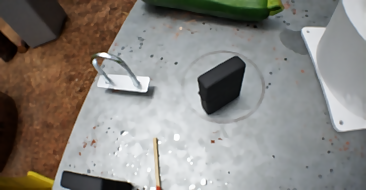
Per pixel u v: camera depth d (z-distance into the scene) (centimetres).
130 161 16.9
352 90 13.4
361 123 14.1
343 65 13.4
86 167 17.2
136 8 27.4
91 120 19.6
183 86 19.7
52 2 144.3
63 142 103.9
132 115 19.1
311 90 17.2
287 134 15.7
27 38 141.8
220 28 22.7
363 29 10.7
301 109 16.5
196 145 16.7
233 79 14.4
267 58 19.7
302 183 13.6
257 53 20.2
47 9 137.2
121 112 19.4
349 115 14.7
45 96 123.5
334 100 15.7
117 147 17.7
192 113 18.2
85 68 128.3
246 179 14.7
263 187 14.1
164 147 17.1
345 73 13.4
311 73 18.0
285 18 22.1
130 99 20.0
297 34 20.6
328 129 15.2
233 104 17.9
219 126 17.2
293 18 21.9
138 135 18.0
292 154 14.9
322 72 16.7
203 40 22.2
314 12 22.0
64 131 107.3
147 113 18.9
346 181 12.7
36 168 98.2
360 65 11.6
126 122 18.8
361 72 11.7
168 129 17.8
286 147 15.3
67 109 114.5
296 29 21.0
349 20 11.4
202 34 22.6
